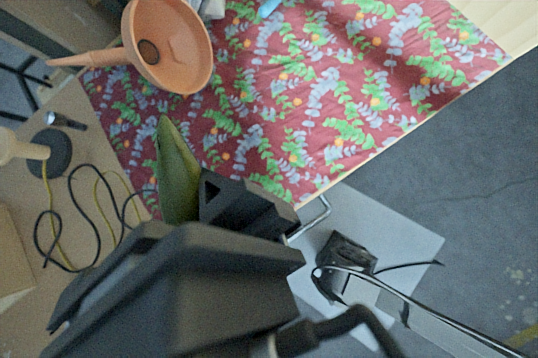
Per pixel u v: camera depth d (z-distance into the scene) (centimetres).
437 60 31.0
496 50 29.5
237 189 7.9
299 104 34.7
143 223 6.6
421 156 101.1
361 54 33.4
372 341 43.2
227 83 37.6
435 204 98.0
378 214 45.2
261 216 8.9
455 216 95.9
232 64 38.0
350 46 33.8
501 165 94.0
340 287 28.9
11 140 36.2
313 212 48.1
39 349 41.1
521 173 92.2
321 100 34.0
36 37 41.7
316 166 33.2
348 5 34.6
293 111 34.8
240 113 36.7
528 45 27.1
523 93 94.9
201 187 10.2
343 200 47.0
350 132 32.6
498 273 90.6
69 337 6.3
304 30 35.7
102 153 42.4
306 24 35.7
